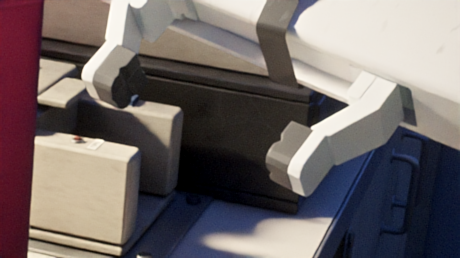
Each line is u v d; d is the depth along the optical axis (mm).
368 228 1540
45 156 1037
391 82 461
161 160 1135
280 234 1133
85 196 1038
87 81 497
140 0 510
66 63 1189
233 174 1178
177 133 1137
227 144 1170
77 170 1033
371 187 1493
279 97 1146
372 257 1646
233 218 1156
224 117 1163
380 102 456
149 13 514
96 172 1029
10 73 739
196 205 1166
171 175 1143
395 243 1934
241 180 1177
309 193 461
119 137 1139
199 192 1192
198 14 524
